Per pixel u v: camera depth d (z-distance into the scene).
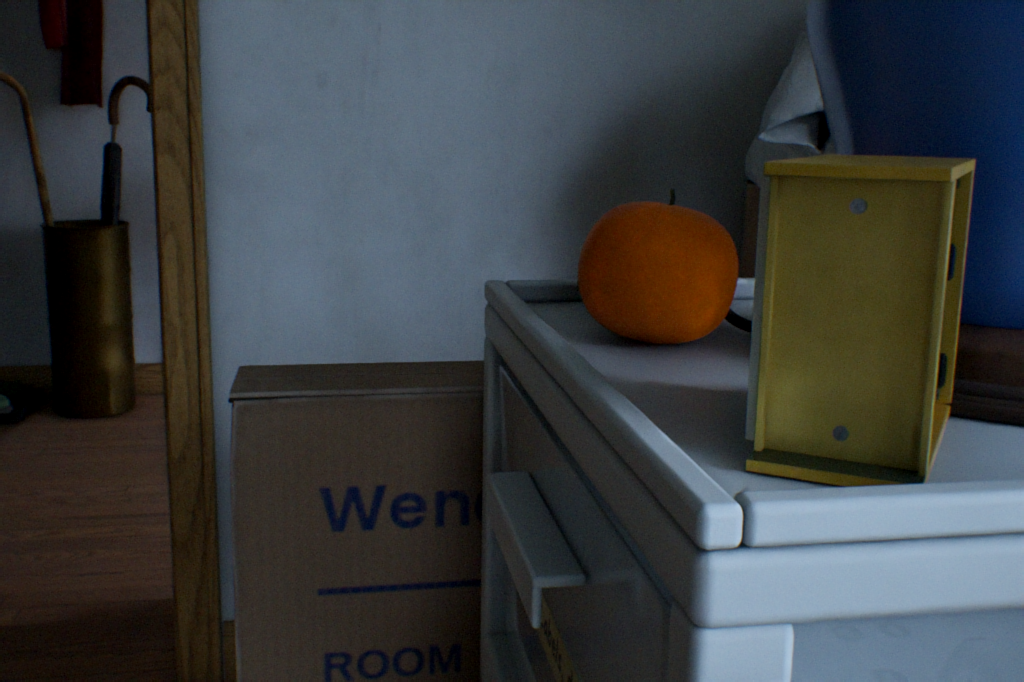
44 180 2.639
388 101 1.362
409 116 1.370
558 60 1.389
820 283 0.310
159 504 2.133
